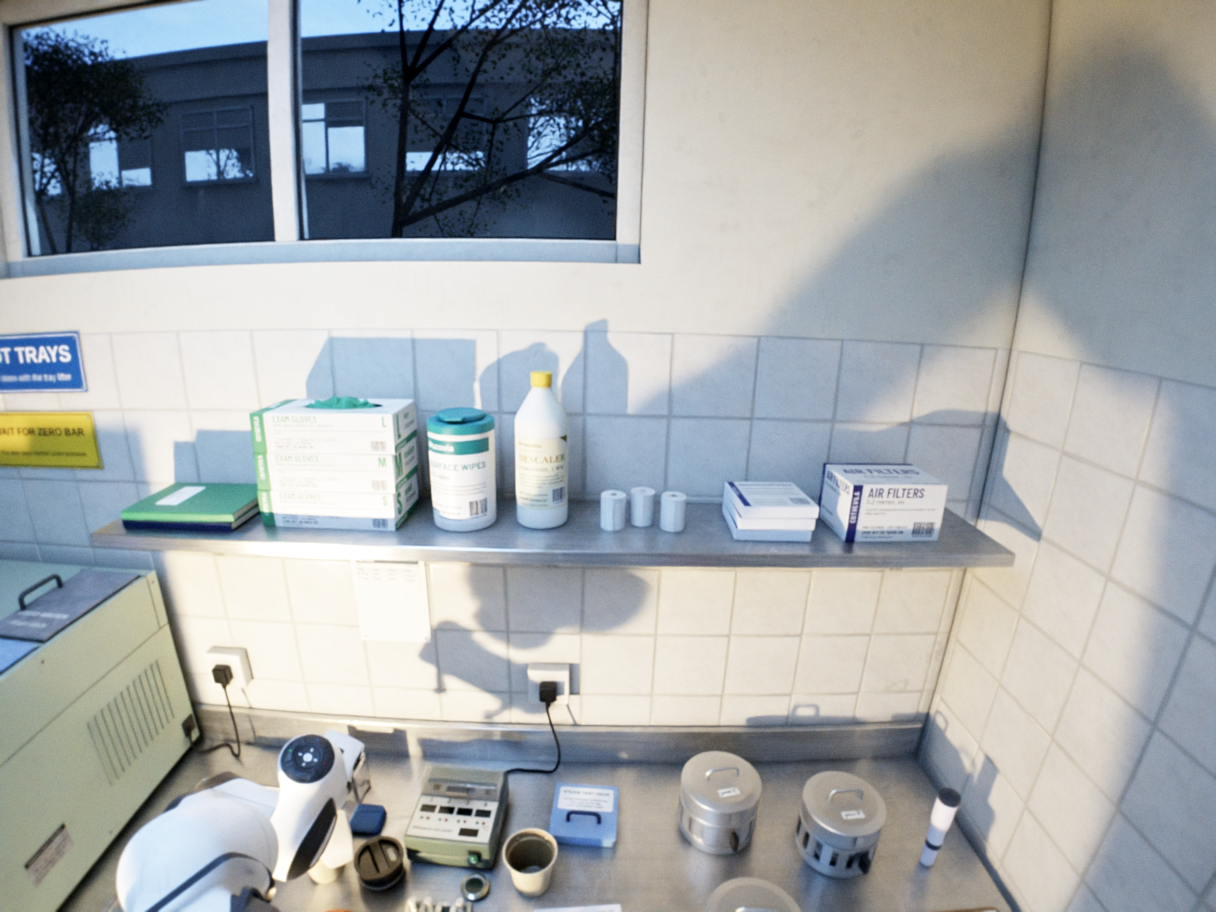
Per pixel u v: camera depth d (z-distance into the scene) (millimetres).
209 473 1065
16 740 747
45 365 993
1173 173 659
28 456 1045
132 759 996
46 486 1069
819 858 1008
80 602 939
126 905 368
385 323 992
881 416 1048
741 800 1005
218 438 1046
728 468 1074
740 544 910
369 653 1182
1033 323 954
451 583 1136
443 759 1231
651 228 953
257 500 968
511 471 1071
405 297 980
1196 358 645
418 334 997
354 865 920
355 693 1212
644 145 951
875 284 982
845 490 925
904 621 1175
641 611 1158
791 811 1117
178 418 1033
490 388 1026
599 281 977
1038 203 926
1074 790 808
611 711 1228
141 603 1049
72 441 1038
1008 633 1001
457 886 943
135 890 369
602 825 1054
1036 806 886
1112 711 755
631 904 925
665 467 1074
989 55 870
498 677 1200
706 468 1073
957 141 912
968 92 888
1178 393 672
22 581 1004
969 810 1066
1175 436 677
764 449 1064
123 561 1119
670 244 961
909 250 965
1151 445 715
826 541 927
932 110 898
